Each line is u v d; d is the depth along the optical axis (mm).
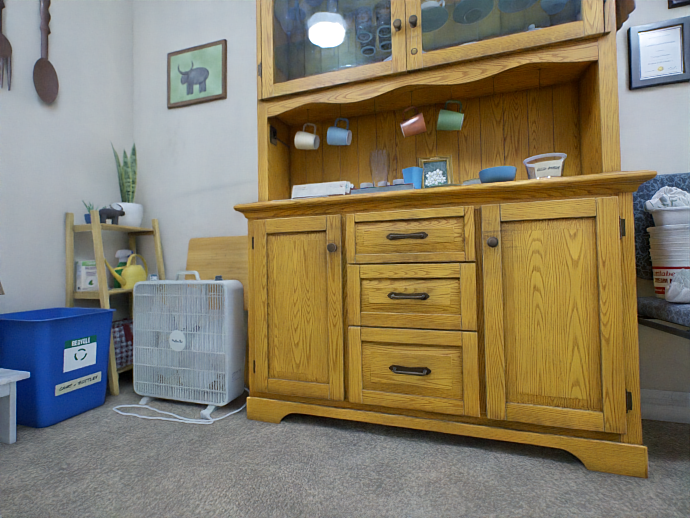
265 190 1381
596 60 1031
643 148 1232
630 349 898
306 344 1173
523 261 966
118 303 1899
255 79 1754
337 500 819
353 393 1116
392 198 1079
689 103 1192
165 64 1946
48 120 1588
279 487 870
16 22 1478
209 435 1143
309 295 1173
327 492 848
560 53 1058
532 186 951
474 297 1004
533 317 955
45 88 1561
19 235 1470
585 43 1037
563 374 930
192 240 1796
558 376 934
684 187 1097
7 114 1440
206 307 1470
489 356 988
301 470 940
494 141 1352
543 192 963
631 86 1233
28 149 1509
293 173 1630
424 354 1048
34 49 1541
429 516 762
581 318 919
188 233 1873
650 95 1228
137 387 1482
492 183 992
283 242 1208
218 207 1813
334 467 951
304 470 940
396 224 1088
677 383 1189
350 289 1125
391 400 1076
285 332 1200
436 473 916
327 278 1162
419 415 1067
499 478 891
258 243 1239
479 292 1018
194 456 1019
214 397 1412
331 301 1145
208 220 1832
